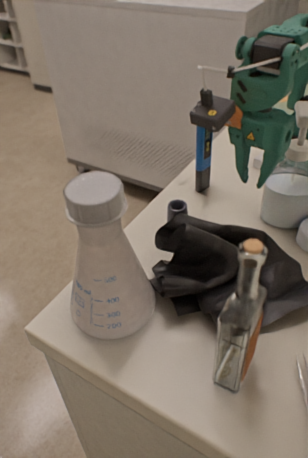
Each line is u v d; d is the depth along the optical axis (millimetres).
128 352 446
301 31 416
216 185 681
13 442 1206
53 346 458
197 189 664
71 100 1934
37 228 1967
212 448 371
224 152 762
